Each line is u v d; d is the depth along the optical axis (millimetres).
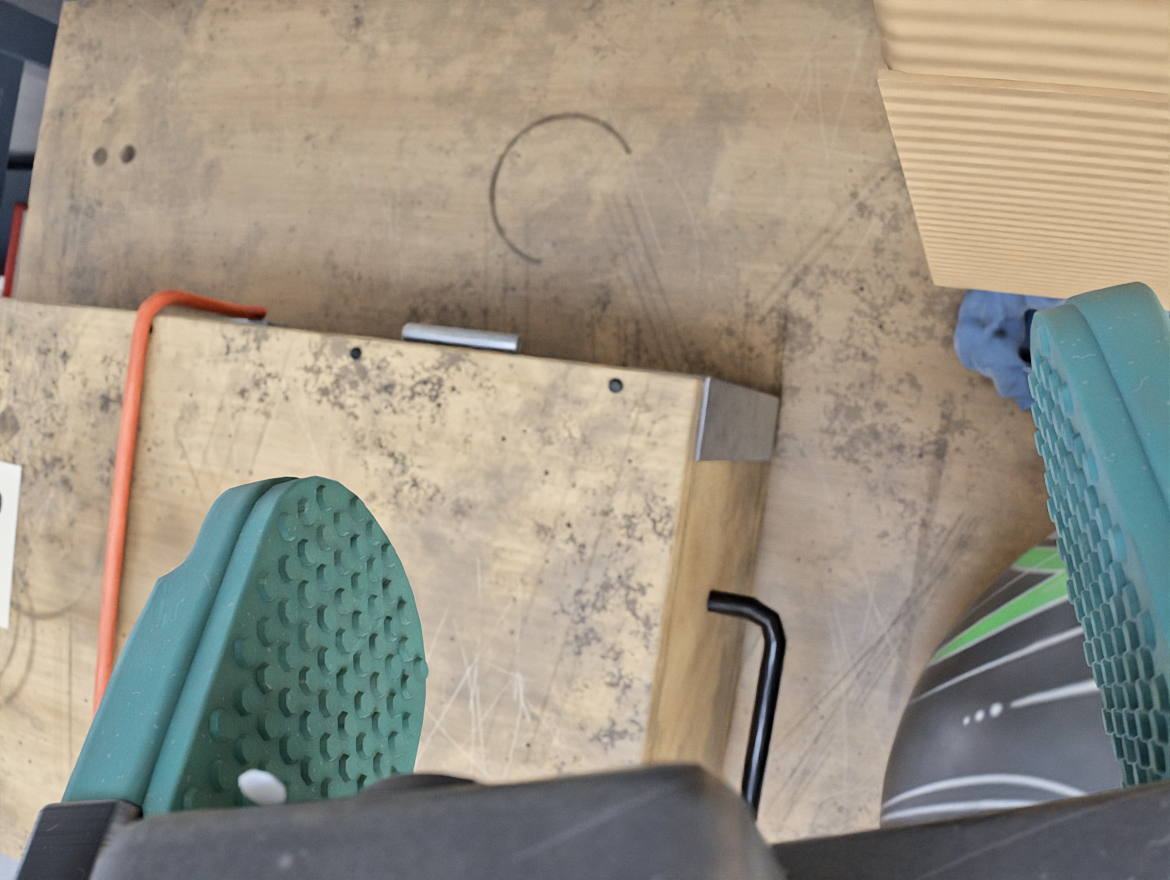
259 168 689
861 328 560
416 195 649
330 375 455
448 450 436
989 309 512
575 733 415
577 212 614
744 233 582
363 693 125
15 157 1751
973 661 369
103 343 498
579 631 416
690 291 591
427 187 647
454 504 434
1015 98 148
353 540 131
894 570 552
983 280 307
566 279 616
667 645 418
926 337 549
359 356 449
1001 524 534
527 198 625
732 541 500
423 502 439
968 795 340
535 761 421
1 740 520
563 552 418
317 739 115
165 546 483
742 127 583
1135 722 88
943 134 172
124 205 727
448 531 435
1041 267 272
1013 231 236
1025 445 531
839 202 565
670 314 595
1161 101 138
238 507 118
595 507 414
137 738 96
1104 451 83
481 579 430
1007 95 148
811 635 566
